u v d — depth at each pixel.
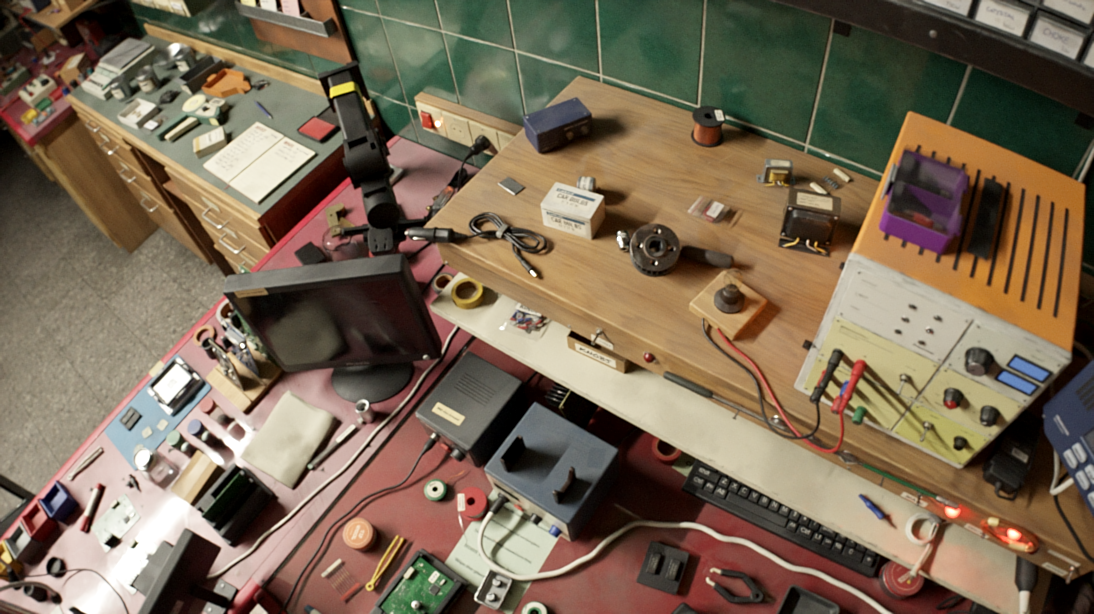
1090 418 0.456
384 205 1.132
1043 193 0.574
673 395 0.943
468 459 1.132
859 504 0.802
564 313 0.931
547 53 1.205
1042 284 0.508
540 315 1.045
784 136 1.015
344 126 1.160
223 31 1.974
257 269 1.524
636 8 1.006
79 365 2.424
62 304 2.665
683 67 1.039
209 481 1.152
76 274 2.779
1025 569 0.676
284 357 1.203
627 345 0.886
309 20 1.526
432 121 1.551
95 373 2.388
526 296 0.965
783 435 0.695
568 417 1.125
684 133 1.062
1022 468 0.617
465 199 1.022
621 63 1.114
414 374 1.292
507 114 1.418
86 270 2.785
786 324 0.815
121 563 1.082
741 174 0.989
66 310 2.637
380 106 1.726
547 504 0.978
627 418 0.938
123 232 2.727
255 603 1.050
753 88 0.983
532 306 0.977
